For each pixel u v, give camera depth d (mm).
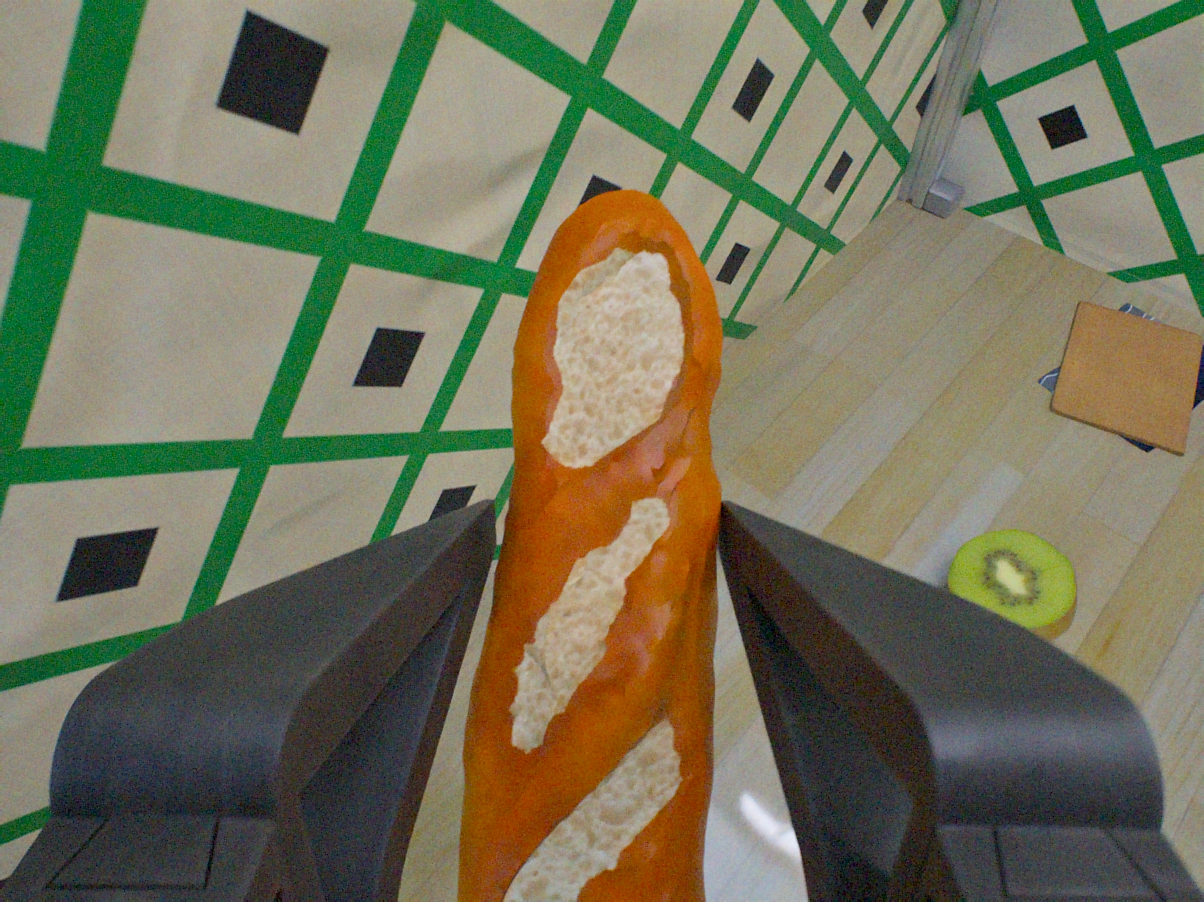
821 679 94
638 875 119
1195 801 352
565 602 128
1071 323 513
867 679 81
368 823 99
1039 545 384
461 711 387
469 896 122
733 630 405
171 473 232
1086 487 444
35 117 160
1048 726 69
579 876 121
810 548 114
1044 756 68
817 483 453
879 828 99
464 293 285
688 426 134
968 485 448
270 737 68
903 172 572
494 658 129
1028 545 386
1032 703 71
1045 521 433
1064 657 78
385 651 92
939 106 528
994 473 452
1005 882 64
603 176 309
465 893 123
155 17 166
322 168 214
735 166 383
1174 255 500
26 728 245
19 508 203
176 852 66
